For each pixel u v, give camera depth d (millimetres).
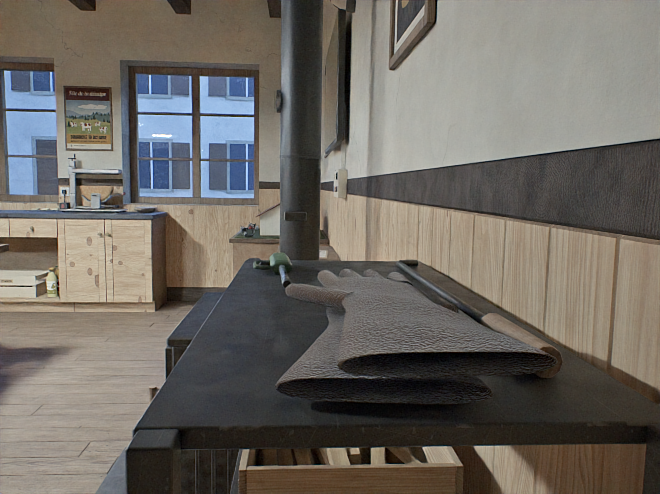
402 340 340
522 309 604
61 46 5143
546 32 552
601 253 449
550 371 387
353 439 312
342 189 2630
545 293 550
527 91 596
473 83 778
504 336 357
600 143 453
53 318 4698
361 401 337
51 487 2099
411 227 1182
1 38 5102
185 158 5588
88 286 4867
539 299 562
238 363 415
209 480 1566
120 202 5330
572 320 495
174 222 5384
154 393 1578
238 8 5209
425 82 1067
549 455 537
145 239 4848
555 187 530
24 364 3504
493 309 617
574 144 495
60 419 2701
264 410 329
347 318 416
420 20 1035
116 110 5237
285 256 875
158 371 3415
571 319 497
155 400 342
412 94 1185
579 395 362
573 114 497
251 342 471
